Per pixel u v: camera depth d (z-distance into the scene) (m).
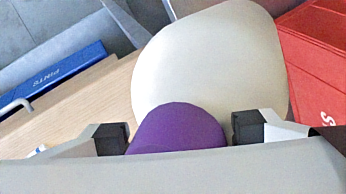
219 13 0.144
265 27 0.169
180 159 0.055
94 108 0.466
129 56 0.473
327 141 0.054
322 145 0.053
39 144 0.459
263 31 0.149
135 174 0.052
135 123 0.500
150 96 0.122
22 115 0.544
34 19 1.180
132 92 0.146
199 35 0.125
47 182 0.051
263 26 0.166
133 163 0.056
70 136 0.472
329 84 0.413
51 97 0.549
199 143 0.087
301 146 0.054
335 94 0.411
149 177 0.050
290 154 0.052
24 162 0.060
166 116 0.094
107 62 0.567
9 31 1.161
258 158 0.052
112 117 0.482
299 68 0.474
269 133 0.090
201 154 0.057
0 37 1.157
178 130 0.088
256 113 0.101
